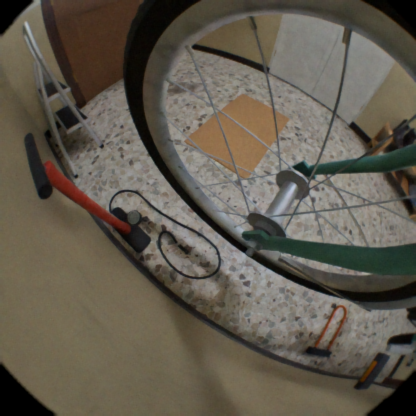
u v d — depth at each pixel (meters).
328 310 0.598
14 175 0.191
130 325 0.215
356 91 0.830
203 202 0.357
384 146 0.765
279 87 1.206
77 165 0.821
